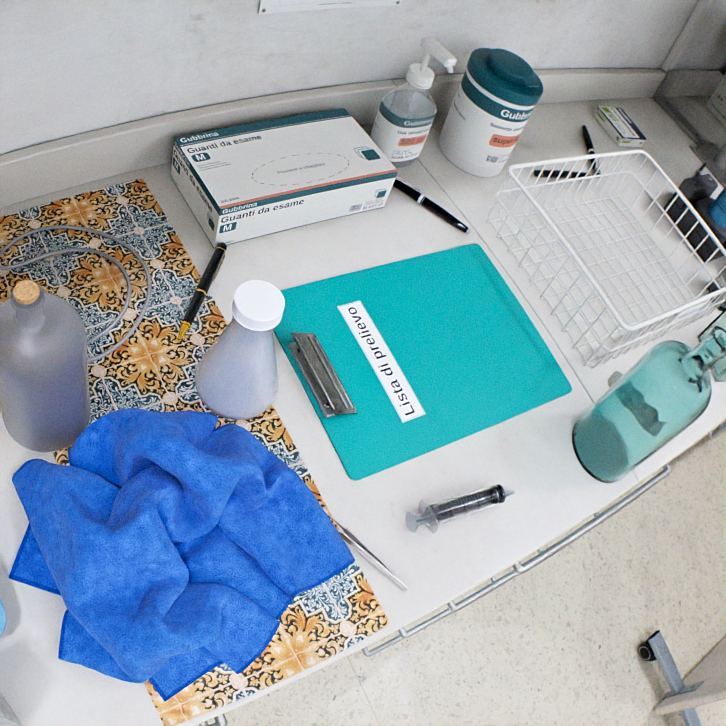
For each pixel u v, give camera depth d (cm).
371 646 149.0
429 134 92.9
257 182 76.3
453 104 85.2
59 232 80.0
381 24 78.2
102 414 69.9
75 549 58.6
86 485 63.1
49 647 59.9
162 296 76.5
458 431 70.8
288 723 141.1
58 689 58.3
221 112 81.3
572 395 74.0
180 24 69.4
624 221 89.1
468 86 79.8
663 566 158.5
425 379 73.4
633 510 165.8
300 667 59.9
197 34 71.5
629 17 88.0
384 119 81.7
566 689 144.1
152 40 70.2
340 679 145.6
